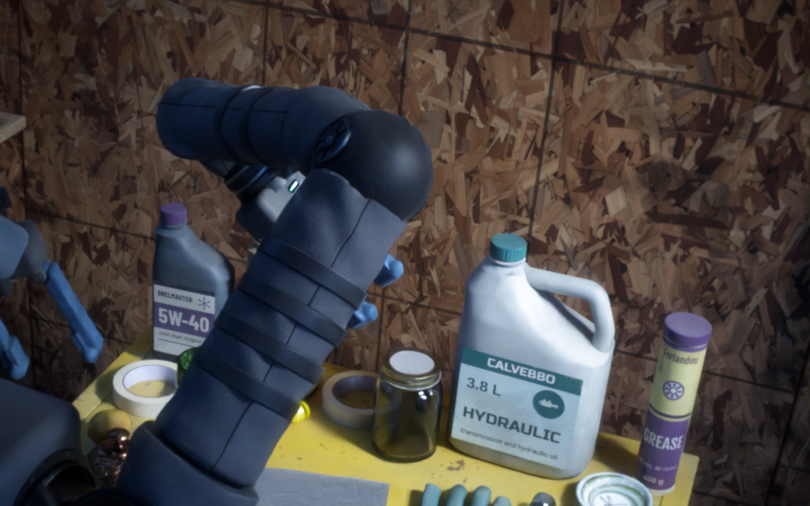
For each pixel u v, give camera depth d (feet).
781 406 6.085
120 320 7.138
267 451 3.456
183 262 5.821
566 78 5.766
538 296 5.414
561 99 5.814
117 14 6.353
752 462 6.258
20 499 3.416
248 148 4.051
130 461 3.388
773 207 5.701
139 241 6.875
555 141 5.906
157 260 5.861
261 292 3.418
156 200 6.733
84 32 6.455
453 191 6.173
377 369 6.728
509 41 5.779
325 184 3.465
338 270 3.439
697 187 5.778
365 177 3.444
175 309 5.919
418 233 6.325
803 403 6.042
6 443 3.427
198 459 3.358
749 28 5.412
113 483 5.090
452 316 6.456
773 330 5.941
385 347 6.656
